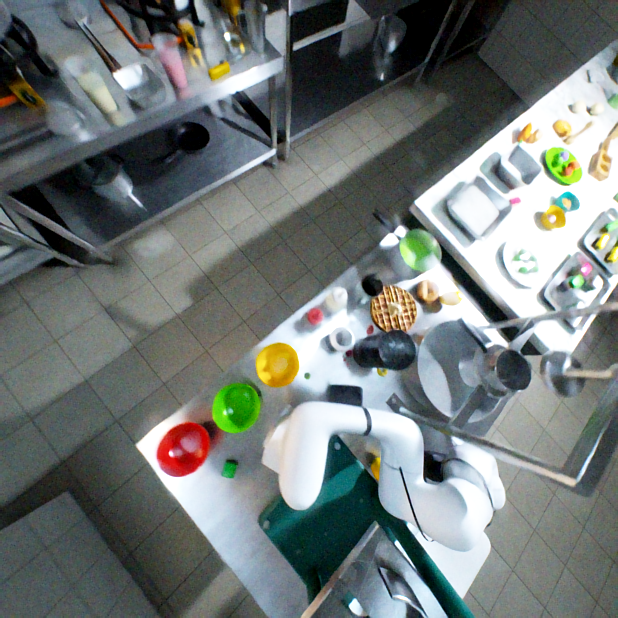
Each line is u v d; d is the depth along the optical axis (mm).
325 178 1767
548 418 1646
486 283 784
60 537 977
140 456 1198
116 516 1130
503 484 1488
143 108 891
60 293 1297
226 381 629
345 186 1782
